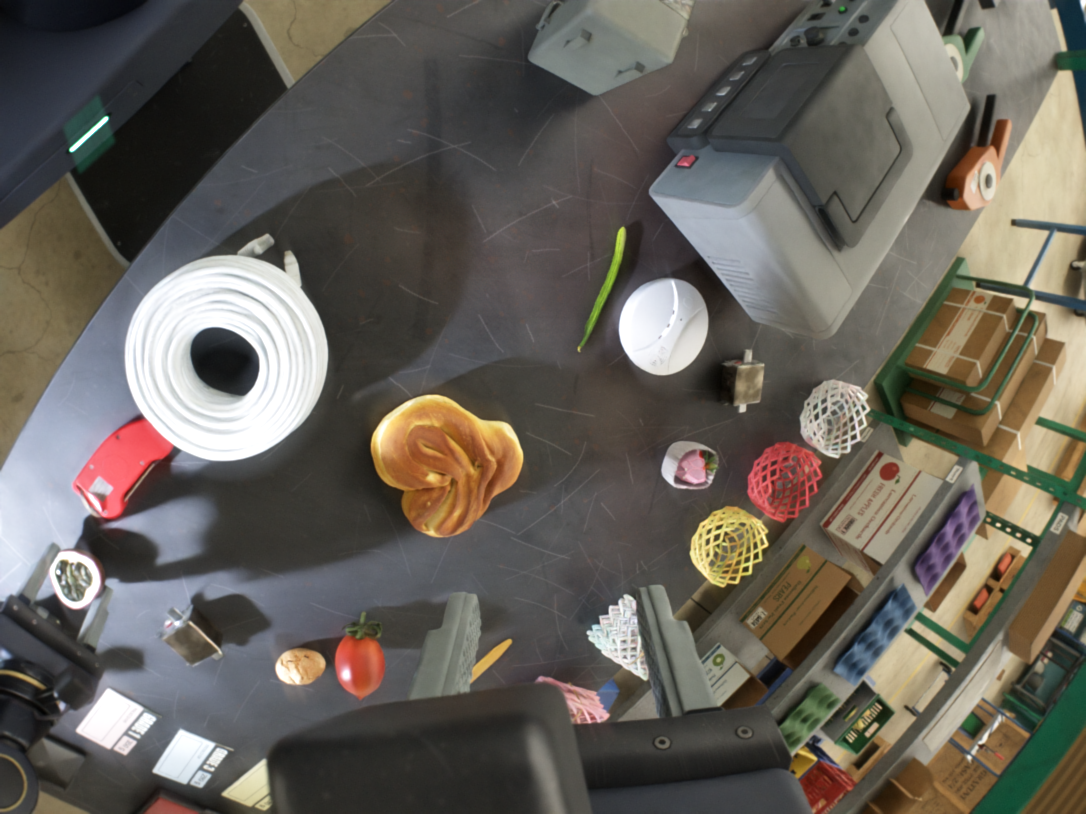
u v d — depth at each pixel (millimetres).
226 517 461
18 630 282
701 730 114
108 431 394
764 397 693
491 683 651
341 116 409
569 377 568
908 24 445
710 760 105
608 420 603
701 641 1900
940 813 4336
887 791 1232
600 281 551
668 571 715
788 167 429
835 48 428
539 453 580
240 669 506
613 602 691
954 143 736
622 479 635
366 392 488
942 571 1718
